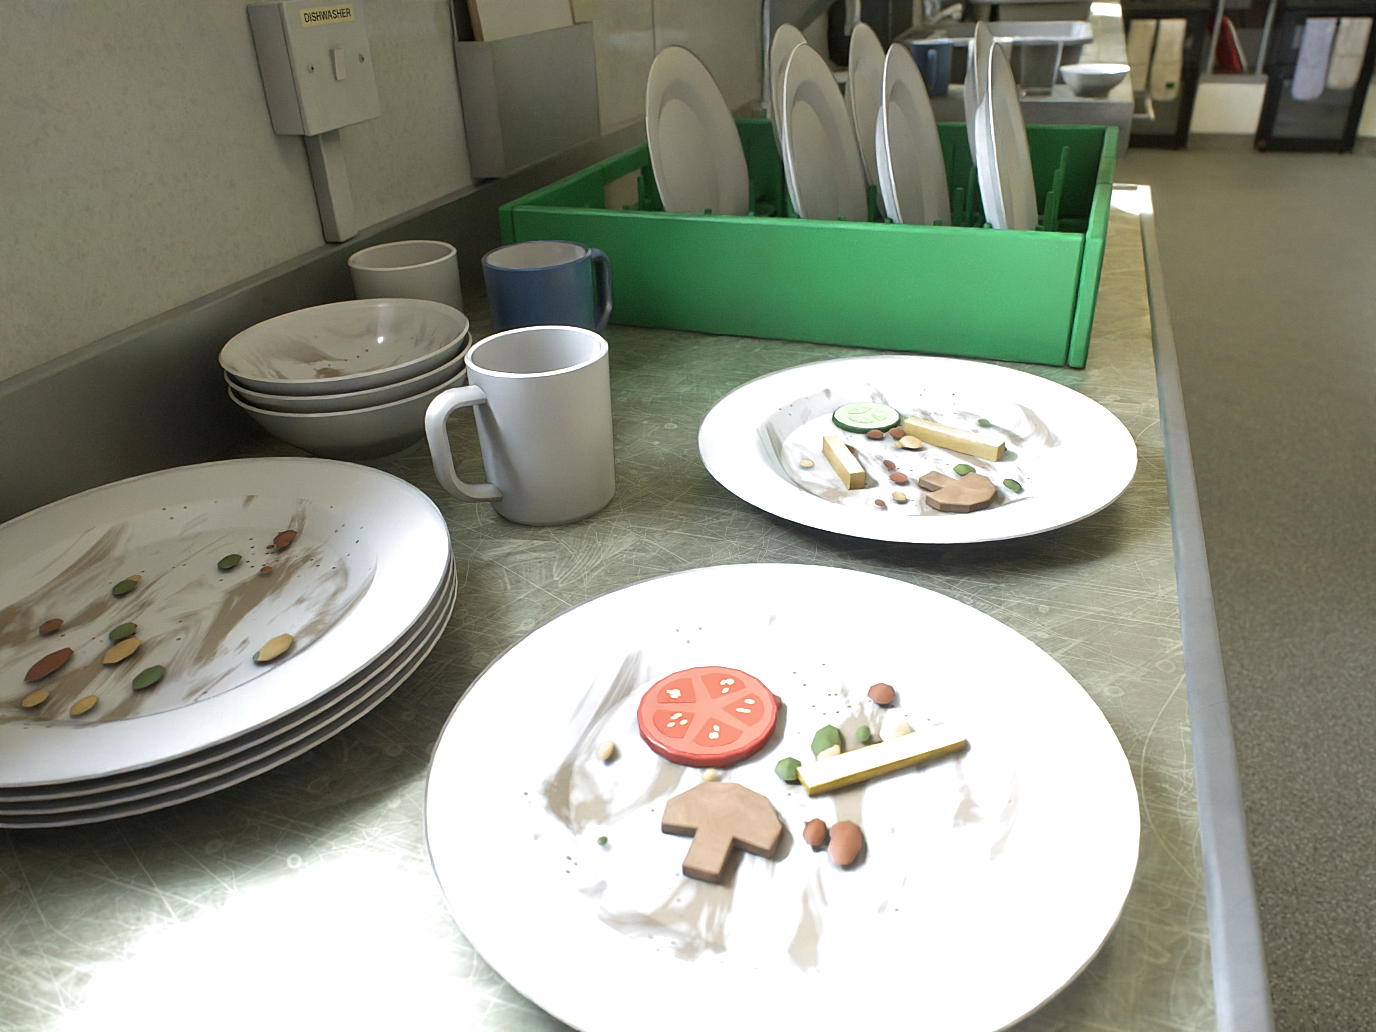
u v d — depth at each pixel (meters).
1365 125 5.678
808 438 0.670
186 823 0.403
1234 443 2.643
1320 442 2.627
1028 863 0.346
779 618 0.479
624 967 0.316
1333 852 1.478
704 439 0.641
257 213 0.734
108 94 0.607
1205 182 5.267
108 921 0.362
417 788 0.415
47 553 0.520
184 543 0.542
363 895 0.368
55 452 0.585
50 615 0.486
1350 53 5.456
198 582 0.507
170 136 0.654
